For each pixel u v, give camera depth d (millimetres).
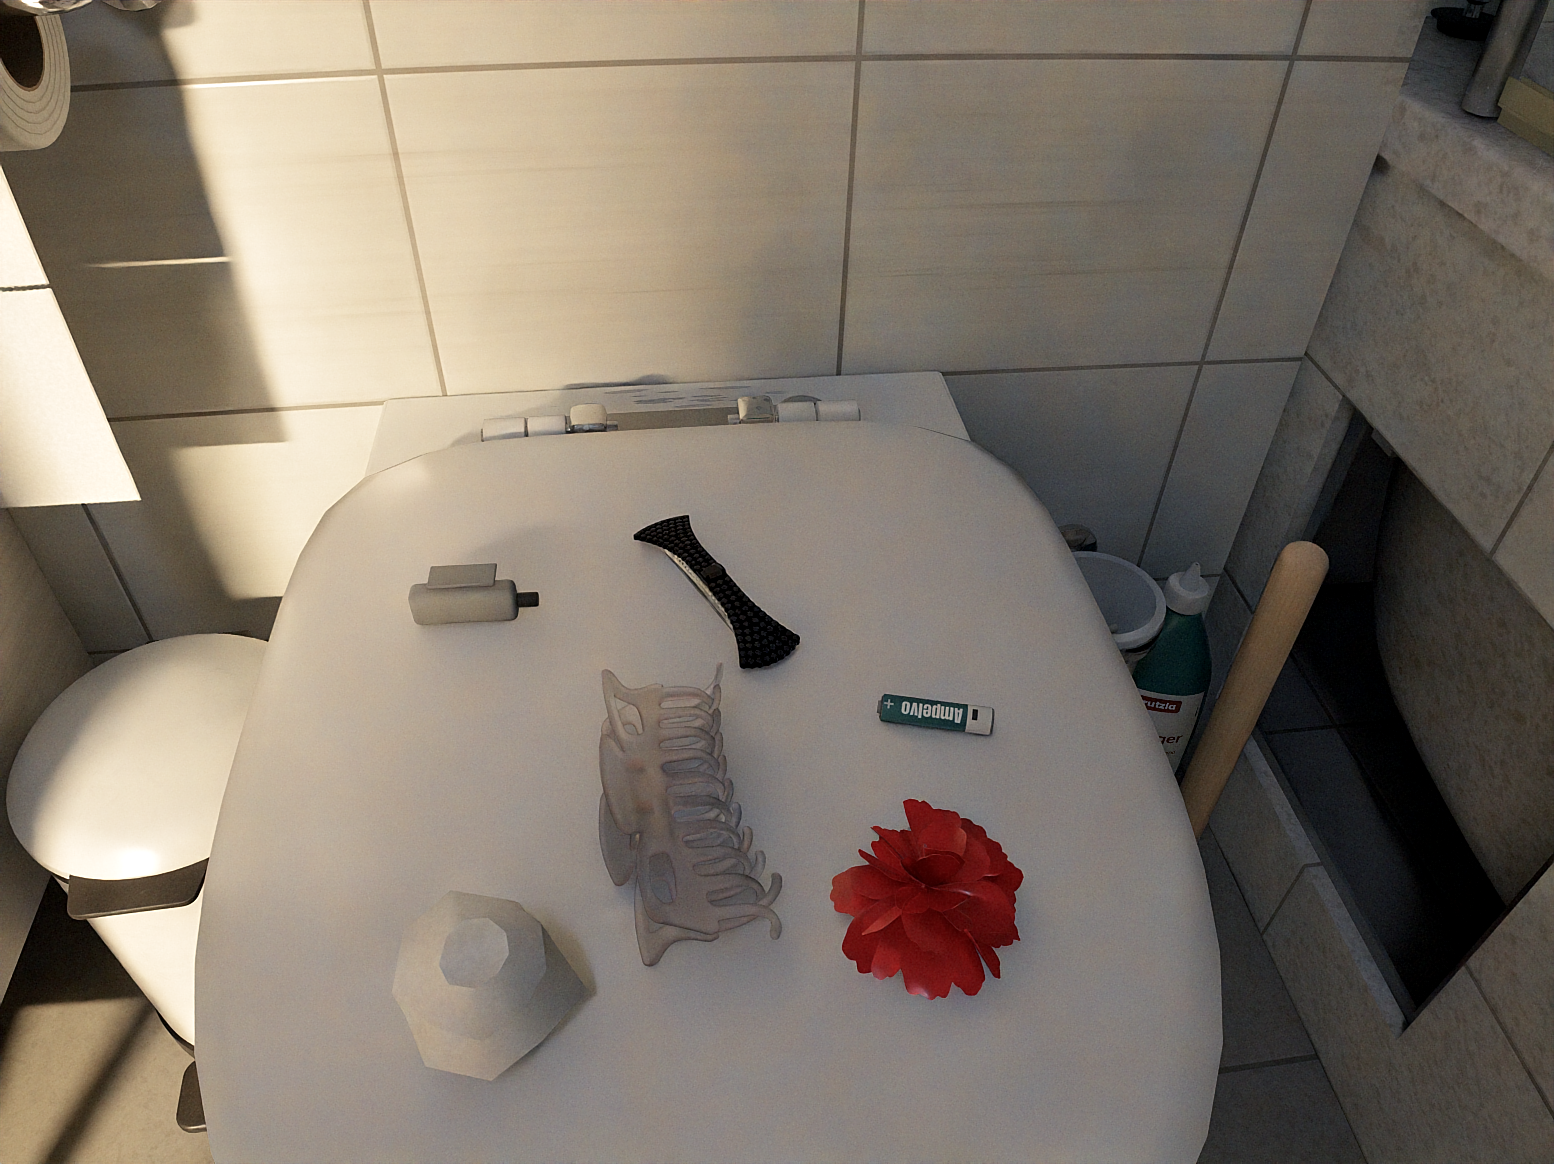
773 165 611
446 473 544
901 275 666
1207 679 846
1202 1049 339
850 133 604
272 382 664
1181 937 364
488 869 375
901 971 350
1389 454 695
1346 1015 745
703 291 658
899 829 390
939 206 639
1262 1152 733
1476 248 580
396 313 644
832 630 464
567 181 603
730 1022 336
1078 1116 318
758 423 583
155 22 522
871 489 537
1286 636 547
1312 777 975
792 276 658
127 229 589
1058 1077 327
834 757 414
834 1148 309
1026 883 375
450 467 548
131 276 608
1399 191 638
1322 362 730
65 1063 762
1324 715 1030
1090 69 594
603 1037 332
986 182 632
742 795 400
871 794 401
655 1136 311
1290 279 699
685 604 474
